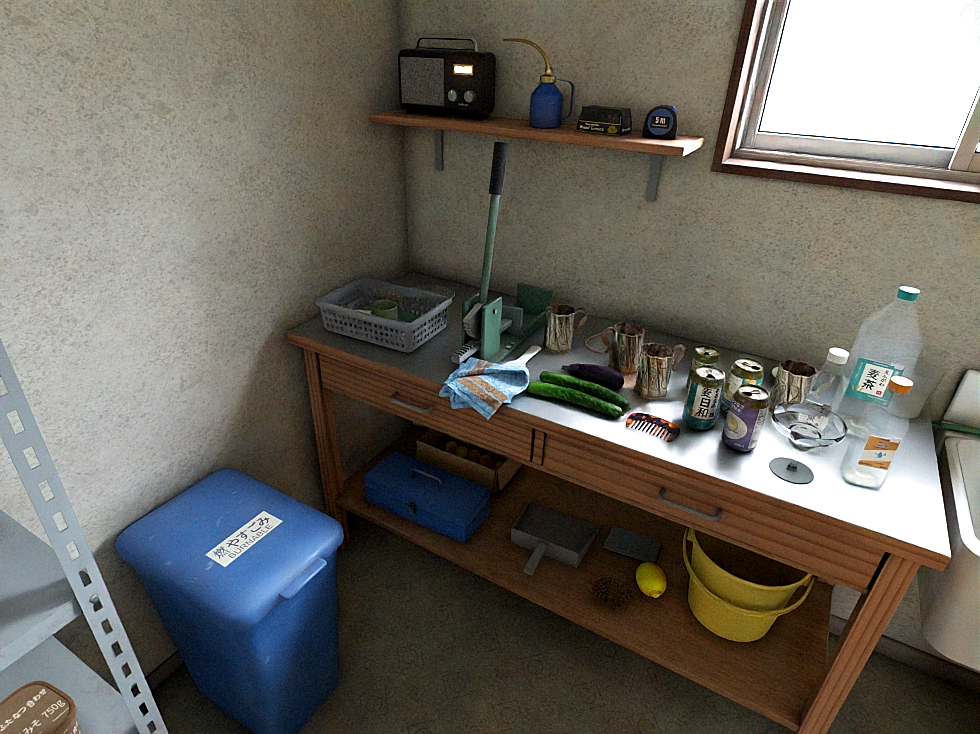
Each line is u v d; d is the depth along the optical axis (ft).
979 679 5.035
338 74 4.842
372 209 5.657
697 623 4.794
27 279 3.306
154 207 3.819
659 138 4.225
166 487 4.486
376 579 5.993
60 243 3.401
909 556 3.082
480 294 4.445
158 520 4.172
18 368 3.389
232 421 4.871
